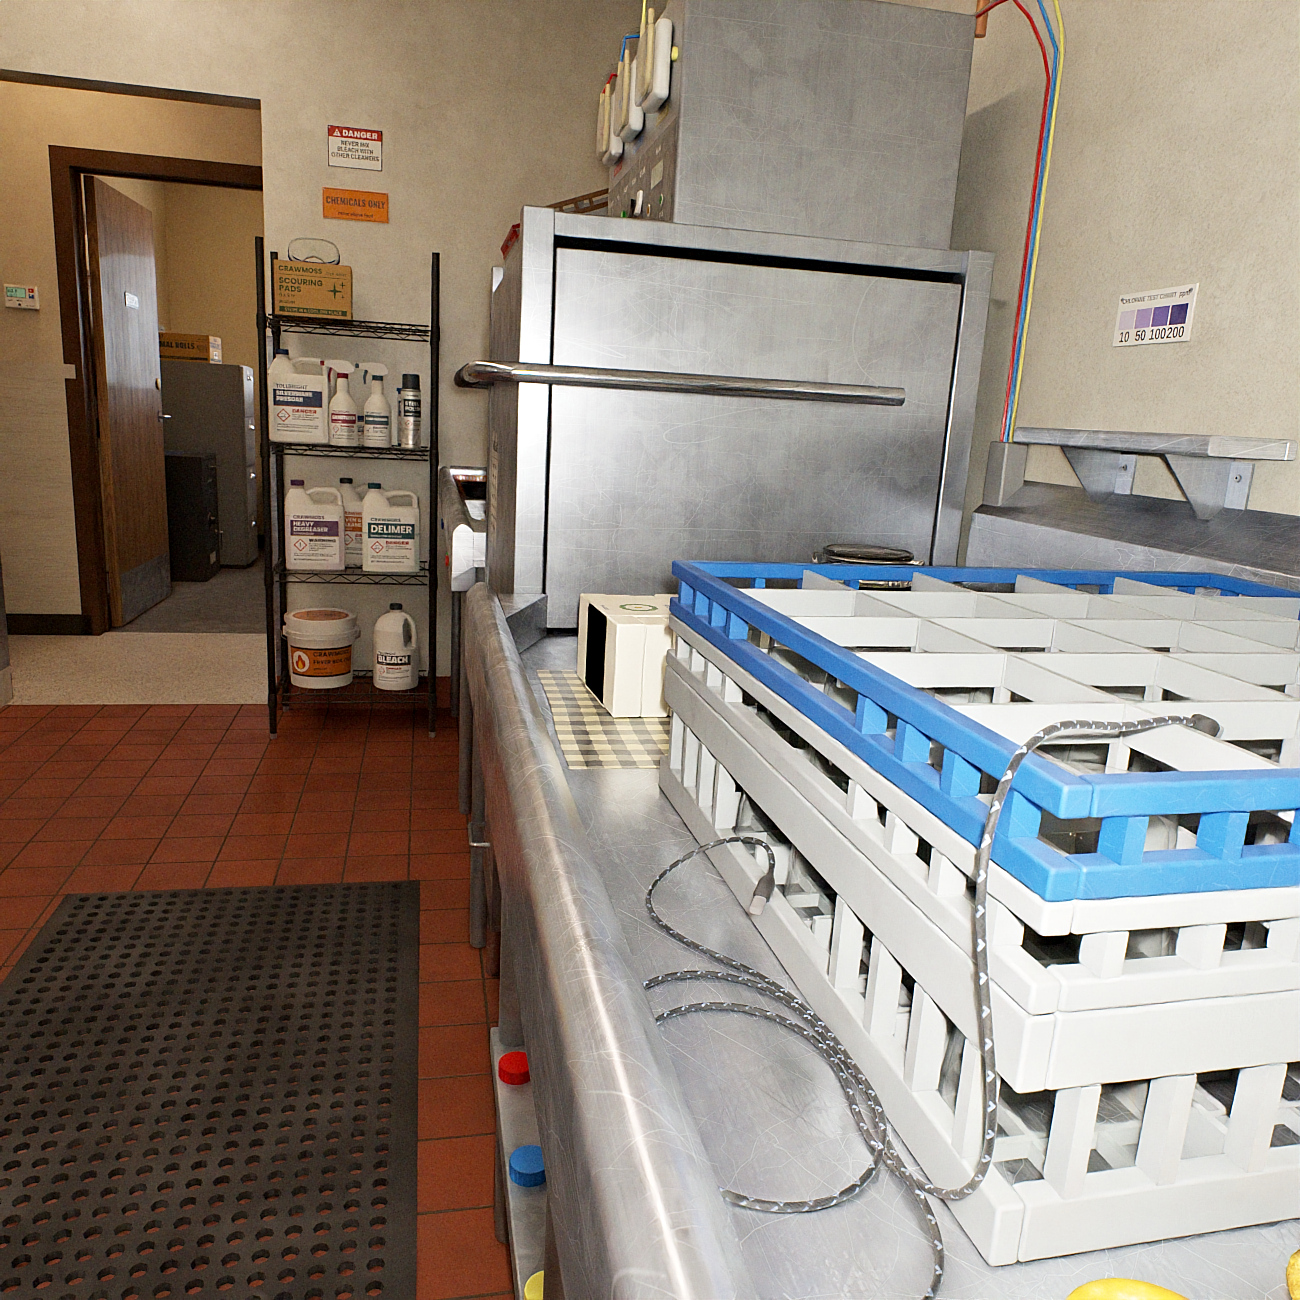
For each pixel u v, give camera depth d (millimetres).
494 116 3581
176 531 6278
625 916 624
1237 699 519
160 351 6538
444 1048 1911
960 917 396
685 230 1330
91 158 4419
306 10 3390
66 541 4757
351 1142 1639
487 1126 1711
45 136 4371
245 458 6766
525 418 1325
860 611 721
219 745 3468
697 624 737
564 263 1292
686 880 677
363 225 3576
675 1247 289
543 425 1332
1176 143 1153
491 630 1068
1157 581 902
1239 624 697
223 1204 1499
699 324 1345
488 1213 1527
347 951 2203
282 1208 1498
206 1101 1714
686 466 1385
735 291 1344
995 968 372
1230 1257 388
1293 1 998
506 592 1505
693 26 1305
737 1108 456
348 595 3859
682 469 1385
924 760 442
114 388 4886
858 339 1394
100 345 4739
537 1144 1213
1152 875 350
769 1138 438
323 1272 1405
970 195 1588
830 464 1427
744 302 1350
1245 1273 381
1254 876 361
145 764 3255
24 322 4515
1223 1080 496
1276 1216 405
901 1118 441
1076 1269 378
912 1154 433
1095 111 1293
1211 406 1099
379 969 2141
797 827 554
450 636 3976
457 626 3851
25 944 2180
